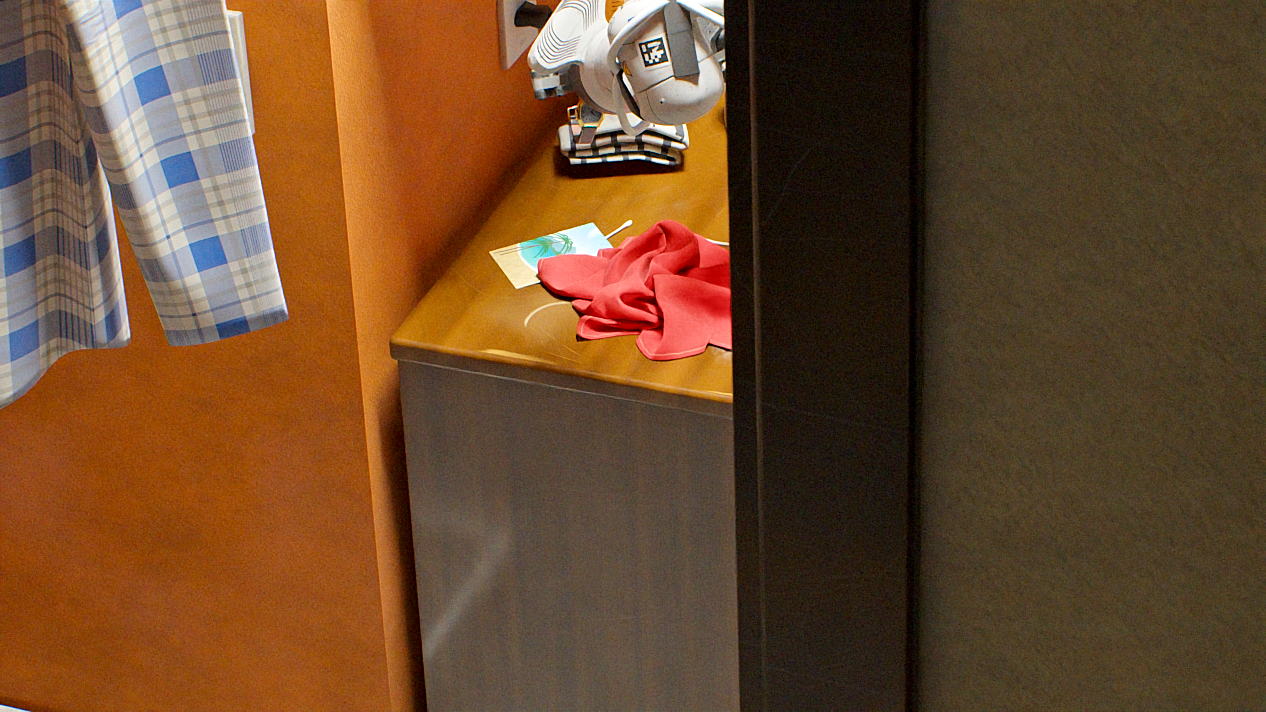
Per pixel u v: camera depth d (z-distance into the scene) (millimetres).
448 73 3270
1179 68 1012
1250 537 1088
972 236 1068
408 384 3222
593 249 3295
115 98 2872
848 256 1076
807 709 1177
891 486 1115
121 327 3049
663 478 3168
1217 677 1121
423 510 3296
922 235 1070
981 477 1114
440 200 3302
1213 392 1065
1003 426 1101
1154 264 1050
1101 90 1026
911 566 1131
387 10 3111
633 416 3144
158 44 2886
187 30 2882
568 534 3245
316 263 3138
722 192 3393
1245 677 1117
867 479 1118
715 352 3139
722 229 3330
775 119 1060
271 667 3425
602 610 3278
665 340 3126
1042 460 1102
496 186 3434
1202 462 1080
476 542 3292
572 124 3050
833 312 1089
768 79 1053
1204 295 1049
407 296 3263
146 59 2887
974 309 1082
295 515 3308
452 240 3347
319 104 3044
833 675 1165
